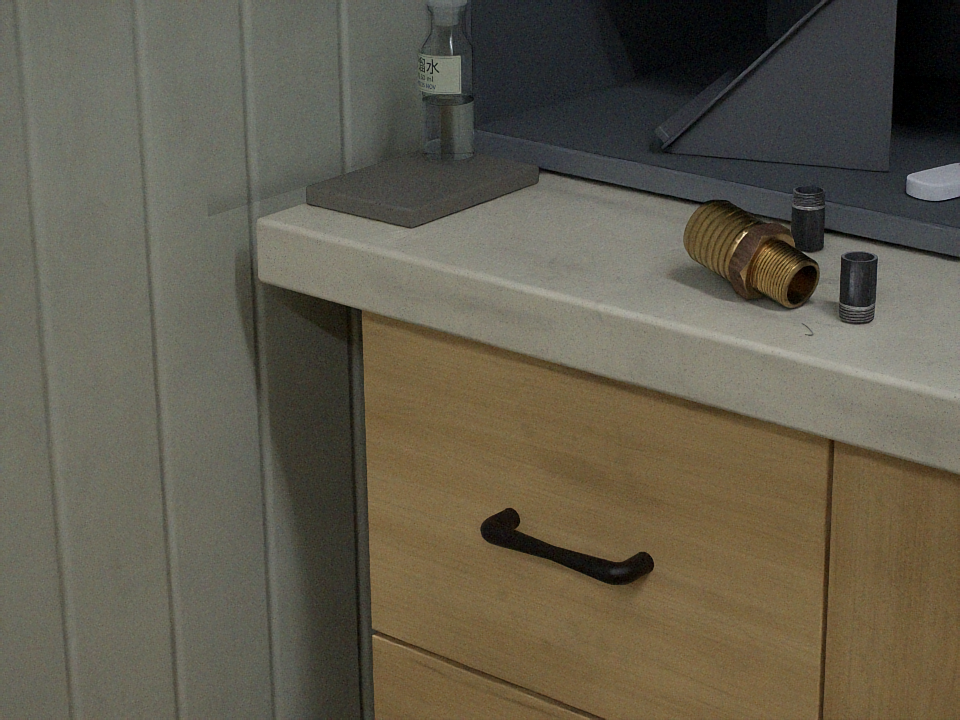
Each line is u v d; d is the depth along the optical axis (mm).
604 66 1869
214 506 1711
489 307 1513
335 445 1798
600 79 1868
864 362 1352
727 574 1478
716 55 1971
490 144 1750
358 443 1820
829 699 1452
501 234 1590
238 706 1778
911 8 1873
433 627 1667
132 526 1653
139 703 1696
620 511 1522
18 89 1494
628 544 1525
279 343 1727
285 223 1621
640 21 1892
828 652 1442
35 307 1543
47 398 1568
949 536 1362
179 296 1640
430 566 1652
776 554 1448
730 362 1398
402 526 1660
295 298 1730
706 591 1493
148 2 1561
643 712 1557
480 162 1706
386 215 1614
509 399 1559
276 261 1632
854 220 1560
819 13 1614
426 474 1630
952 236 1515
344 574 1839
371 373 1638
